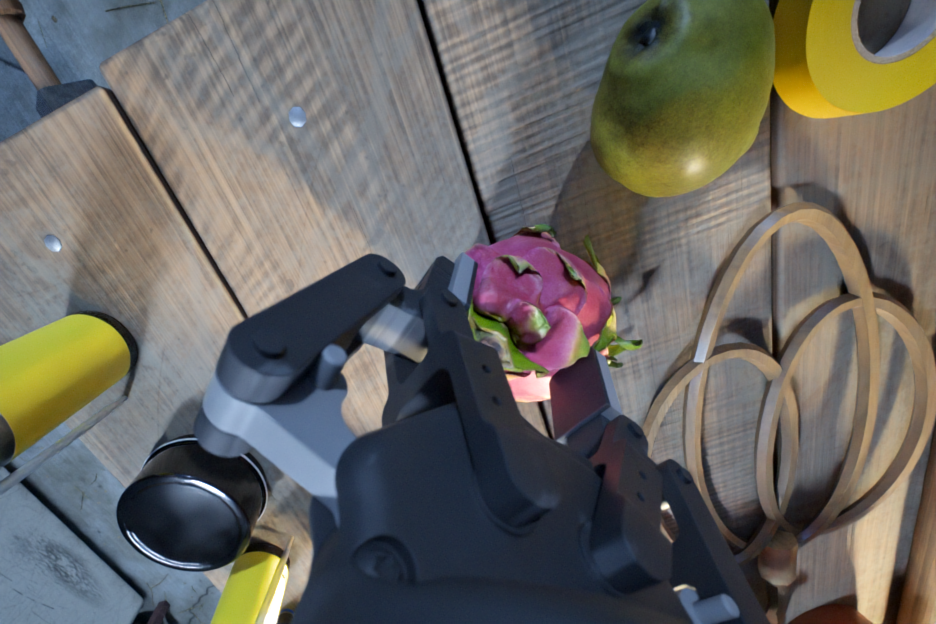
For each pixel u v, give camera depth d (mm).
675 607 85
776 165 212
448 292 113
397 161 204
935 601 328
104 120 194
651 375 262
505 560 68
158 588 1561
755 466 280
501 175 209
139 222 213
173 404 260
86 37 843
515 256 153
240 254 221
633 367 259
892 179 215
